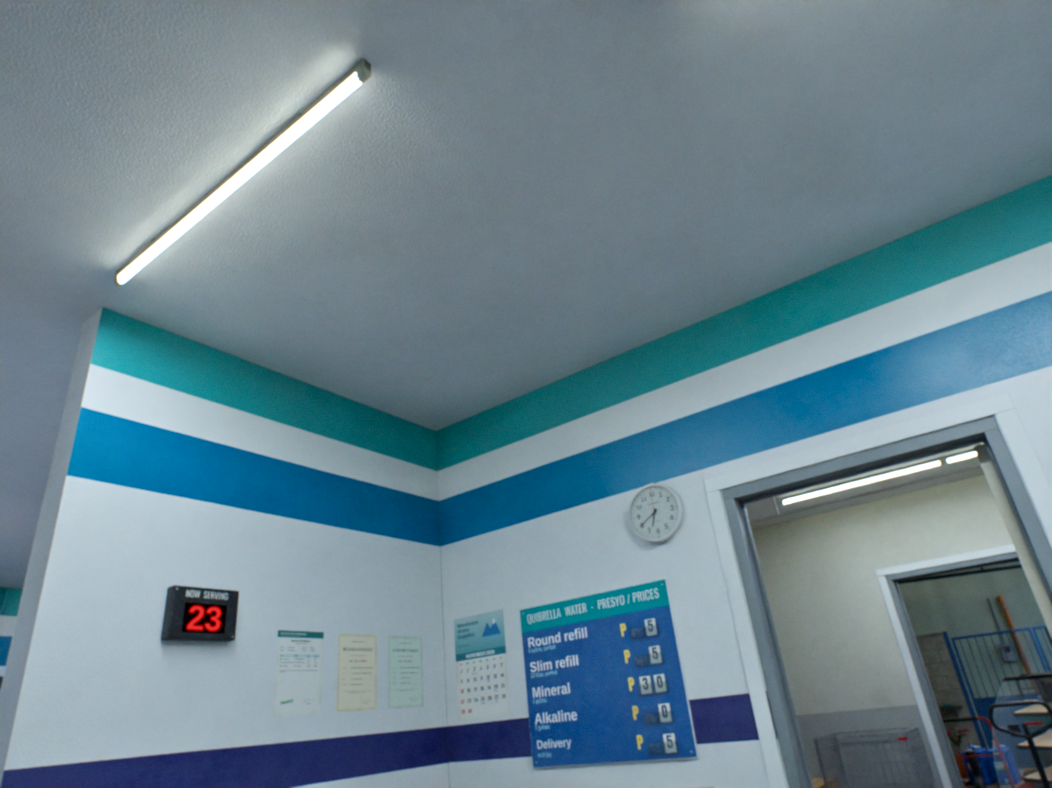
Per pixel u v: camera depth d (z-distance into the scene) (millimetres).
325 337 2719
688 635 2513
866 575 5827
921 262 2411
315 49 1588
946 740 5243
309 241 2192
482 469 3380
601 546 2845
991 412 2137
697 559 2579
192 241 2139
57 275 2224
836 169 2123
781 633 6094
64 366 2728
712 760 2333
